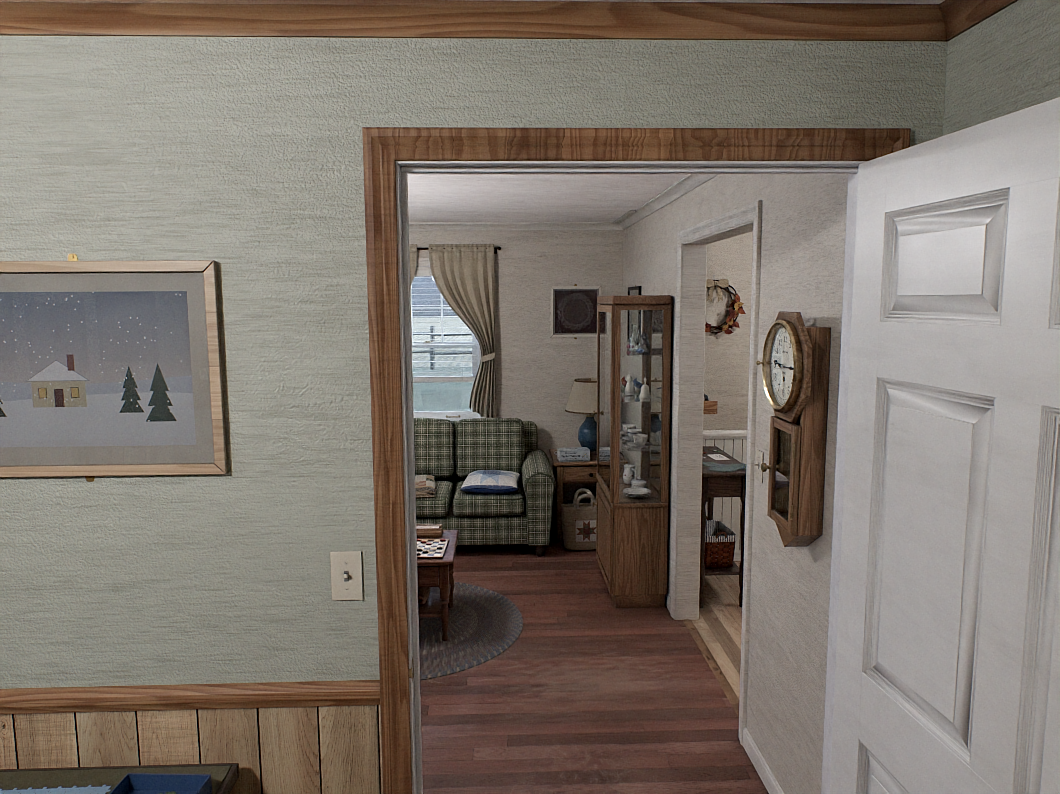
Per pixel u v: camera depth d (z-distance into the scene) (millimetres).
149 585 1713
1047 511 1155
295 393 1673
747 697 3024
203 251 1629
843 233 2138
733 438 5121
